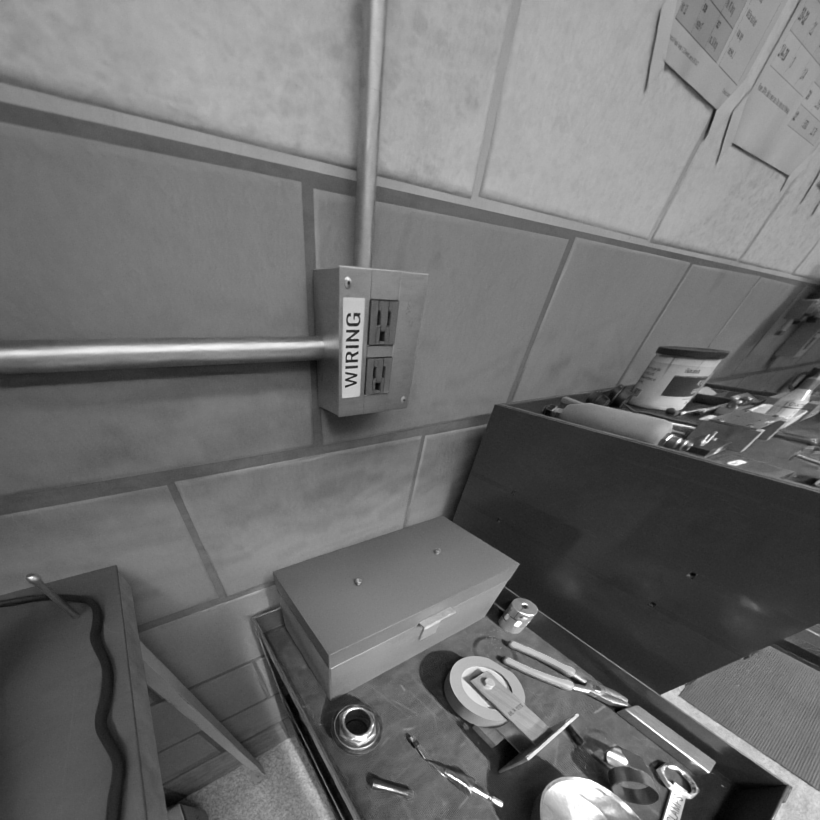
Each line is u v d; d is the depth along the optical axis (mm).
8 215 173
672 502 318
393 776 333
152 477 302
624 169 334
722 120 352
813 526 252
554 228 340
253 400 301
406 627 351
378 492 477
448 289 325
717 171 398
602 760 351
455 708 366
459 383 416
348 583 370
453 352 379
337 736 335
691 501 306
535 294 384
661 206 391
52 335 210
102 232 193
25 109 157
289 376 303
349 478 428
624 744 365
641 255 428
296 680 414
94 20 151
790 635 285
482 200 287
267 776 1000
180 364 243
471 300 346
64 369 213
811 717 1199
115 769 182
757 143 399
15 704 216
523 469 437
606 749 360
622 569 380
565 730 375
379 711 386
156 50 163
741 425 359
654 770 345
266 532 417
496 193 287
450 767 341
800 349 934
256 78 184
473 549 430
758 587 290
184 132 184
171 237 208
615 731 376
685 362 469
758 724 1173
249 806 943
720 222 462
